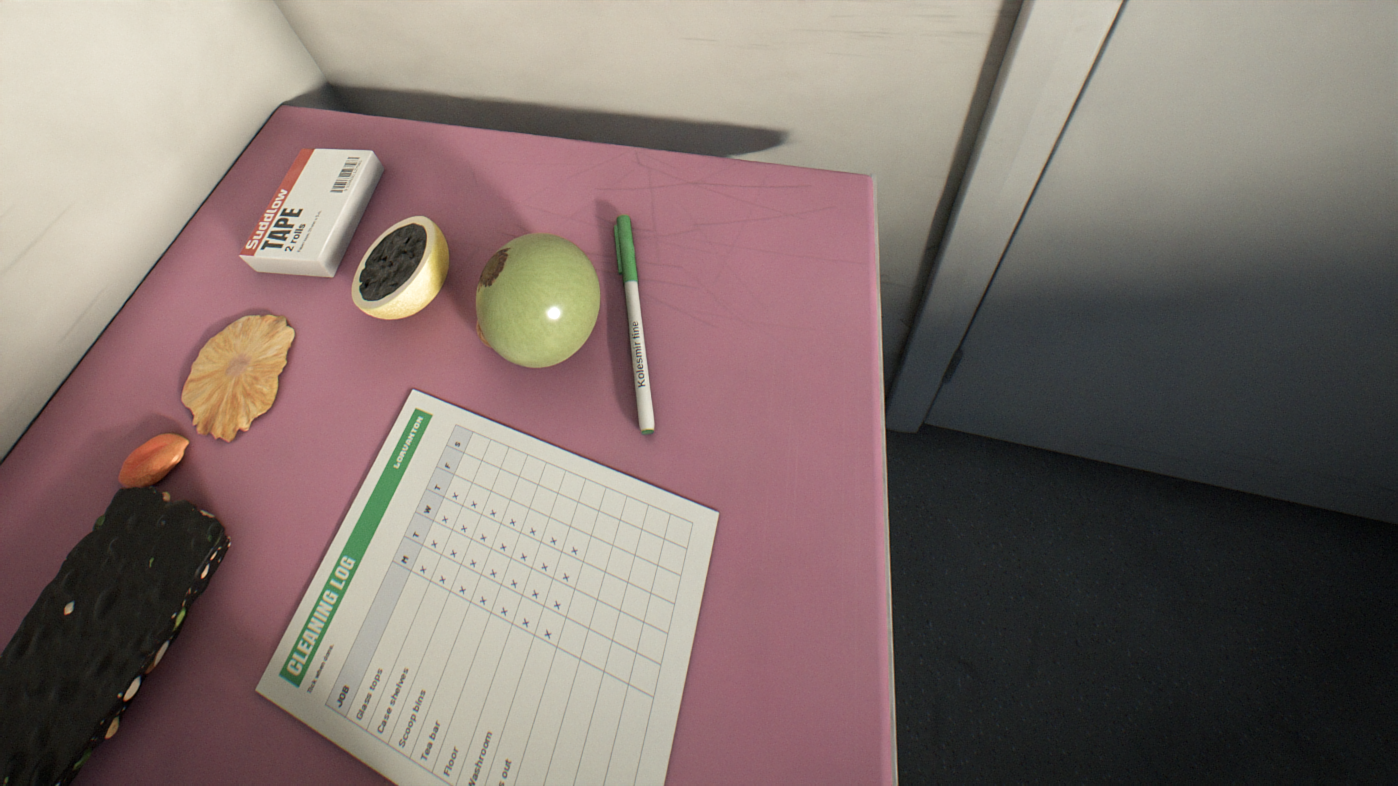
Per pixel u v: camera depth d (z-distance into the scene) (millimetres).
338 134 623
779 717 308
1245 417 750
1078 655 803
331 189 541
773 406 403
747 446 390
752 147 627
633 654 330
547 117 677
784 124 593
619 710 316
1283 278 573
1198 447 829
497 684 329
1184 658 789
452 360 452
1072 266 636
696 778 298
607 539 366
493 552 369
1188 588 832
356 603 361
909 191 615
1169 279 613
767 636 329
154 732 336
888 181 612
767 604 338
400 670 338
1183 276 605
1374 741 724
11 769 317
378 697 332
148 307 517
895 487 949
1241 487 877
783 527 360
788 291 453
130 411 458
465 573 364
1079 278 646
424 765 312
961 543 894
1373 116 441
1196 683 773
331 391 449
